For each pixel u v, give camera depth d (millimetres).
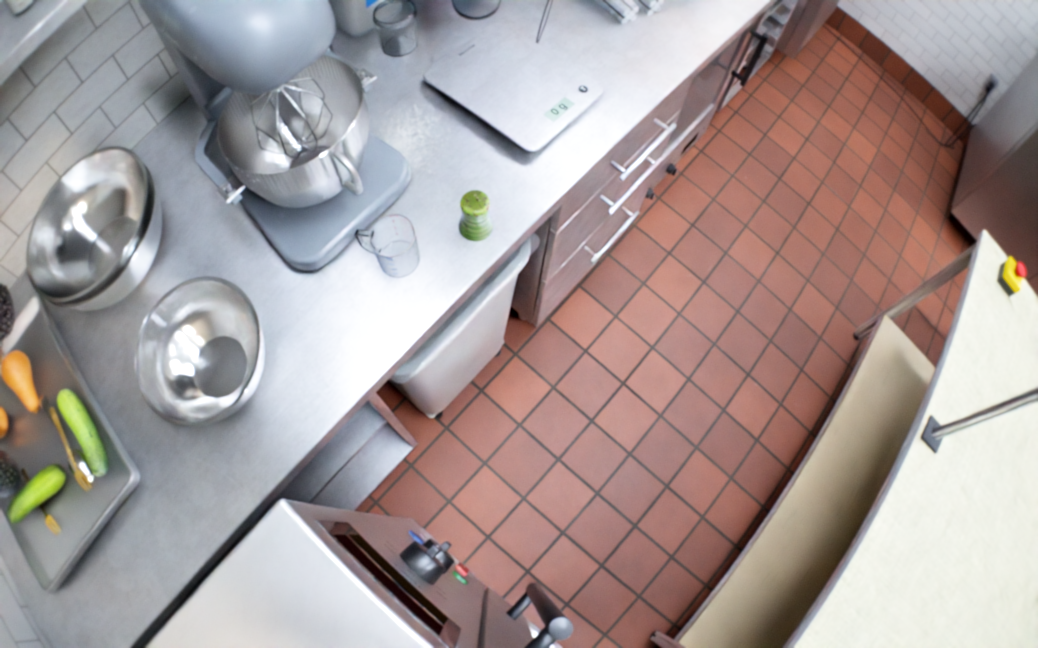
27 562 650
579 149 959
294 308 854
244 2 477
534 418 1714
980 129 1921
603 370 1766
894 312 1573
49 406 759
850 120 2170
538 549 1586
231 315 827
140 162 784
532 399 1733
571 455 1679
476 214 830
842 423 1485
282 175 686
